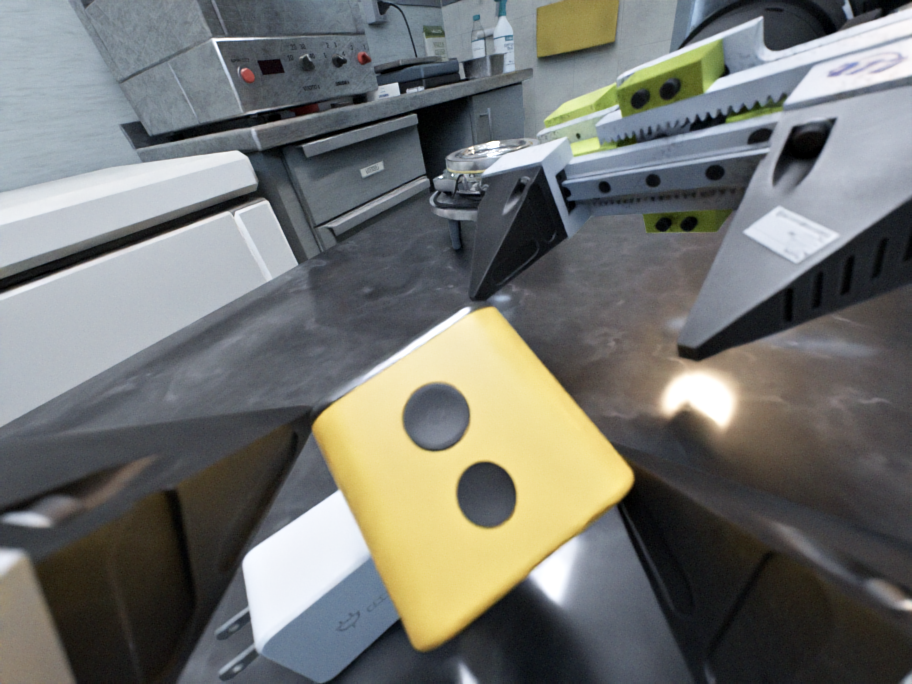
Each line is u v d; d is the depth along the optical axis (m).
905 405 0.186
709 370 0.227
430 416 0.074
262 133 0.654
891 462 0.165
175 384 0.315
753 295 0.074
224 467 0.052
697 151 0.118
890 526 0.145
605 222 0.451
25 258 0.381
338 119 0.780
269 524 0.191
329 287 0.429
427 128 1.385
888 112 0.070
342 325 0.350
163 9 0.590
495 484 0.068
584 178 0.150
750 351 0.234
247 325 0.384
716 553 0.054
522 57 1.738
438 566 0.063
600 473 0.066
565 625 0.137
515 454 0.069
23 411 0.406
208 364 0.333
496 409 0.073
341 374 0.287
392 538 0.066
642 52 1.499
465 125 1.297
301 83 0.709
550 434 0.070
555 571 0.152
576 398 0.226
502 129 1.452
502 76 1.323
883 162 0.067
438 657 0.135
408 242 0.511
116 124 0.902
